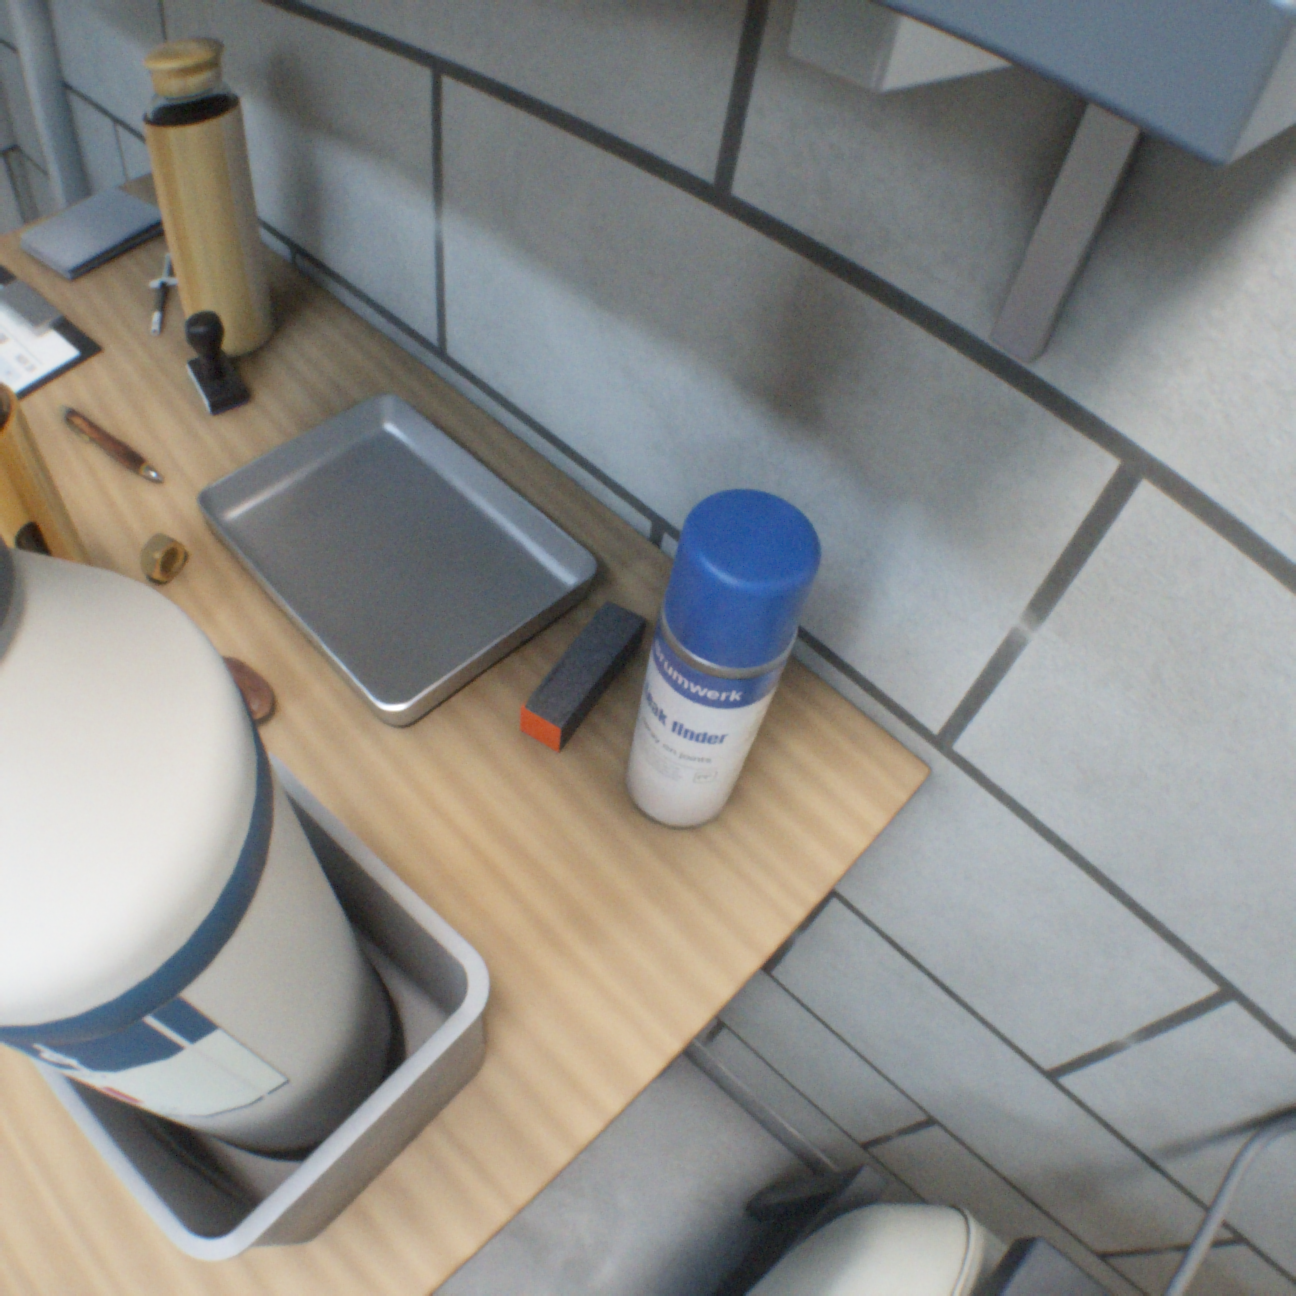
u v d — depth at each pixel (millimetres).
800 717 540
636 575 586
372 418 618
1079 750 442
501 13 421
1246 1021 450
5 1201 321
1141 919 473
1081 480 360
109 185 995
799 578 335
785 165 371
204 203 552
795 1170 1167
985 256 333
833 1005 818
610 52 393
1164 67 71
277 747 481
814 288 401
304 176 651
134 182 816
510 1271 1042
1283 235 247
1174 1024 497
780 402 457
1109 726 420
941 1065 738
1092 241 292
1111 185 269
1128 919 480
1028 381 352
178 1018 173
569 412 588
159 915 148
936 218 338
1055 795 472
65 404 612
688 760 426
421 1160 373
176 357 656
